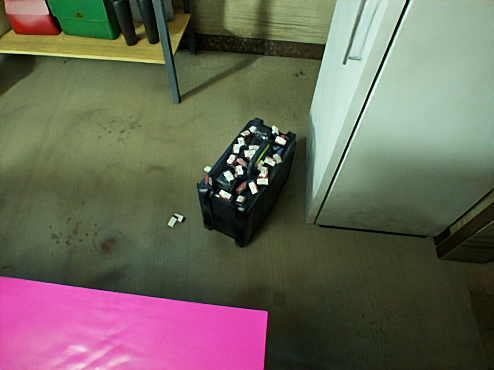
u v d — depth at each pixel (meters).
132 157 1.748
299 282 1.393
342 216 1.395
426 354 1.242
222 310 0.648
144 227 1.521
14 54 2.237
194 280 1.389
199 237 1.499
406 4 0.670
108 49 1.785
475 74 0.768
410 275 1.418
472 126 0.903
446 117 0.888
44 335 0.613
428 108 0.870
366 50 0.781
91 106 1.958
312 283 1.392
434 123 0.911
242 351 0.607
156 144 1.801
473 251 1.360
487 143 0.949
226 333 0.624
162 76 2.123
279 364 1.218
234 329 0.629
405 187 1.175
